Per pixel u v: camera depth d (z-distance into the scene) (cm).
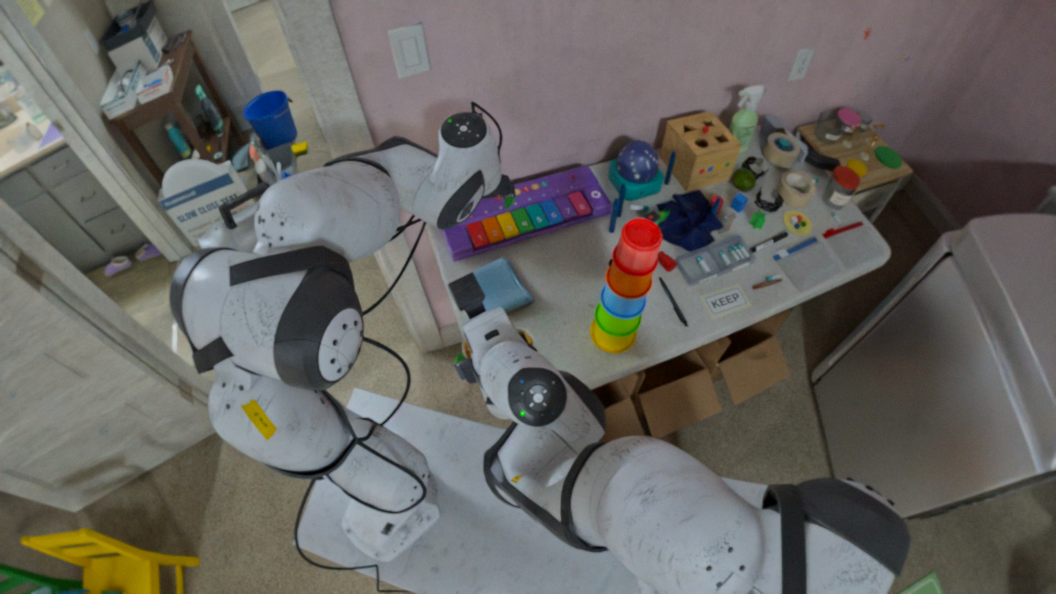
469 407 179.1
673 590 31.2
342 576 148.0
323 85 90.8
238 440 43.6
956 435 95.7
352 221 48.4
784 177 126.1
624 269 84.1
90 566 119.9
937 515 133.6
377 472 63.9
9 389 102.8
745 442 166.0
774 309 110.7
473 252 120.4
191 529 155.2
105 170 168.4
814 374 170.6
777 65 127.9
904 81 152.4
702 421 171.4
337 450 56.4
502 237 119.6
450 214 74.7
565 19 98.0
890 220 217.2
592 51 107.2
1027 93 143.9
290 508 160.4
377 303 70.4
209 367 43.2
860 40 127.9
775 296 111.9
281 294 40.4
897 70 145.6
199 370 44.9
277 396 45.3
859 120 144.9
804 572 27.8
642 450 41.2
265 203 44.3
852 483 31.4
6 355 96.0
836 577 26.8
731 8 106.8
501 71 104.3
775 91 137.2
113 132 170.9
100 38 166.8
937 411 103.4
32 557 144.8
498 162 83.0
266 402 44.3
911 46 136.6
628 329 99.7
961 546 135.3
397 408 73.0
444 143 71.1
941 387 102.3
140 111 170.0
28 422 114.2
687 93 127.5
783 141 131.9
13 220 88.5
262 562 149.9
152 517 157.0
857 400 141.3
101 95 164.2
